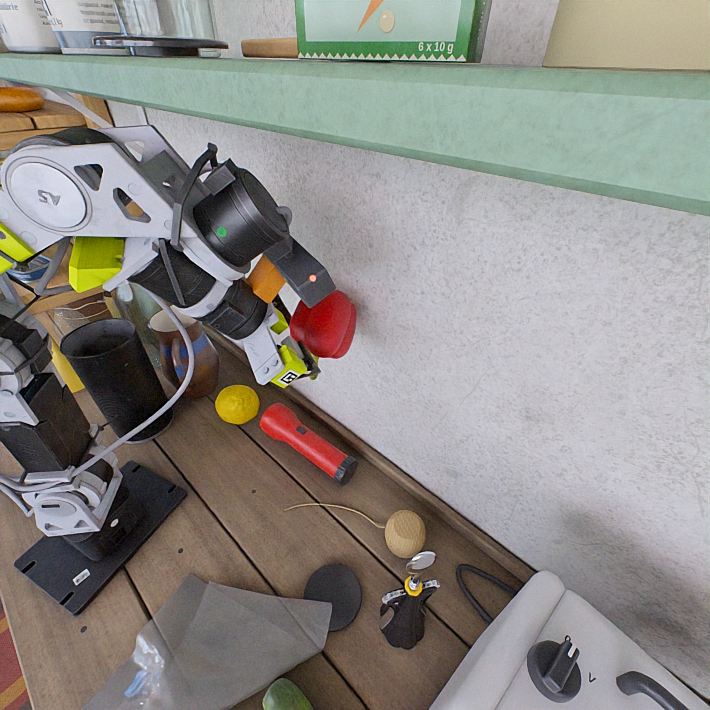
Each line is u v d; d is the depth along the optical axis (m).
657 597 0.361
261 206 0.250
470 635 0.430
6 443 0.345
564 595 0.273
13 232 0.231
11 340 0.302
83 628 0.429
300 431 0.595
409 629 0.403
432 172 0.316
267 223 0.249
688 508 0.299
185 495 0.555
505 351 0.349
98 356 0.513
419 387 0.461
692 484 0.288
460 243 0.329
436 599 0.459
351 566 0.486
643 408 0.287
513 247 0.298
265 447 0.633
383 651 0.417
